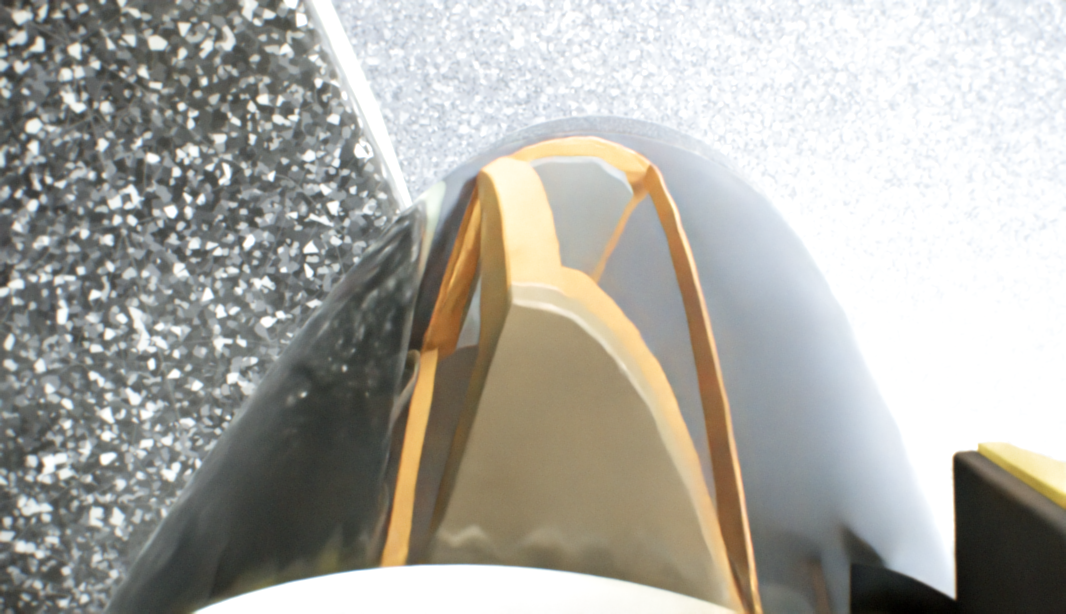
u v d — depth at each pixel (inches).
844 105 46.79
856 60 46.40
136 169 8.95
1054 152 48.49
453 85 44.58
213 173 9.04
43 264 9.03
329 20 28.64
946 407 50.74
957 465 3.84
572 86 45.18
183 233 9.12
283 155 9.08
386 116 44.53
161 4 8.68
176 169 8.99
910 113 47.24
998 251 49.25
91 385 9.32
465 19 44.03
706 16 45.19
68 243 9.02
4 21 8.55
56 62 8.68
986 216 48.79
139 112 8.85
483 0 43.94
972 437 51.29
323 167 9.14
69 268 9.07
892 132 47.33
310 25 8.92
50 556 9.62
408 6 43.64
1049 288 50.01
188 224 9.11
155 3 8.67
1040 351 50.70
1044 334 50.52
